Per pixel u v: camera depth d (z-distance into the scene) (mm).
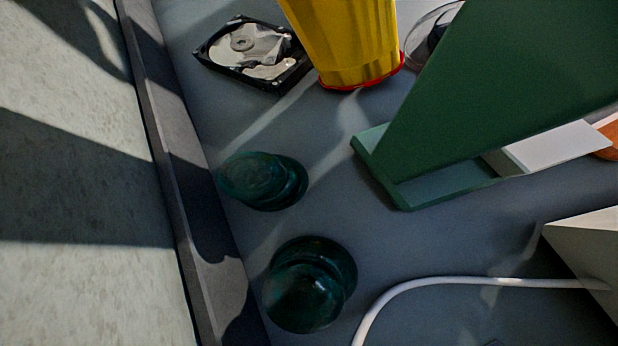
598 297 142
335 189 209
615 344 148
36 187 99
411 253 183
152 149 187
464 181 167
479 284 170
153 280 127
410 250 184
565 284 143
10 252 82
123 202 135
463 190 167
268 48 249
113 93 178
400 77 238
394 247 186
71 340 84
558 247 153
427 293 172
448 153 80
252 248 202
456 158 79
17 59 121
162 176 172
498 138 57
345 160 217
